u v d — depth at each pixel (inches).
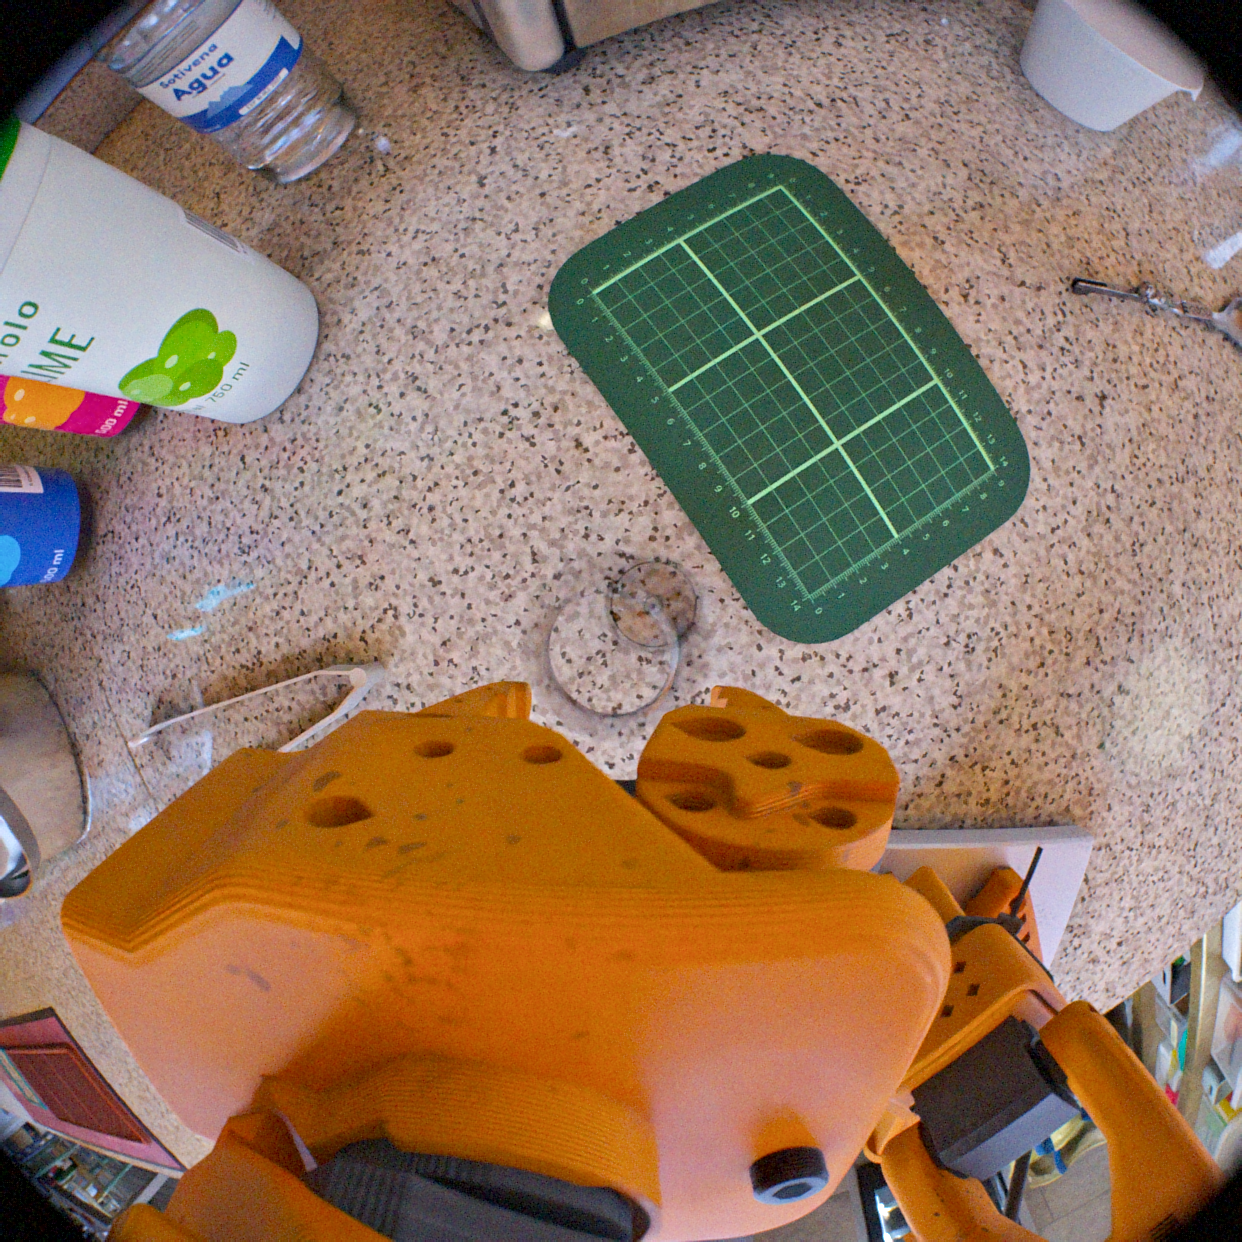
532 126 7.95
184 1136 13.07
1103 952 8.65
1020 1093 3.35
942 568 8.14
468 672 9.19
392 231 8.43
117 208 3.87
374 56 7.92
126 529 9.70
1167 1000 28.51
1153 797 8.21
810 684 8.68
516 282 8.37
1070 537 7.94
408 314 8.60
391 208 8.38
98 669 10.23
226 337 6.62
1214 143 5.85
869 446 8.05
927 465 7.98
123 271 4.37
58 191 2.92
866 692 8.60
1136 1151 2.20
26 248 2.91
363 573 9.19
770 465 8.24
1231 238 6.38
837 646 8.57
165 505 9.51
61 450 9.76
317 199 8.47
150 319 5.19
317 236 8.56
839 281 7.76
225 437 9.20
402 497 8.97
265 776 2.06
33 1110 17.89
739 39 7.30
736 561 8.45
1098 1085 2.90
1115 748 8.22
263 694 9.69
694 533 8.59
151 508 9.56
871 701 8.61
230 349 6.84
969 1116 3.57
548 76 7.77
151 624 9.86
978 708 8.44
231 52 4.55
